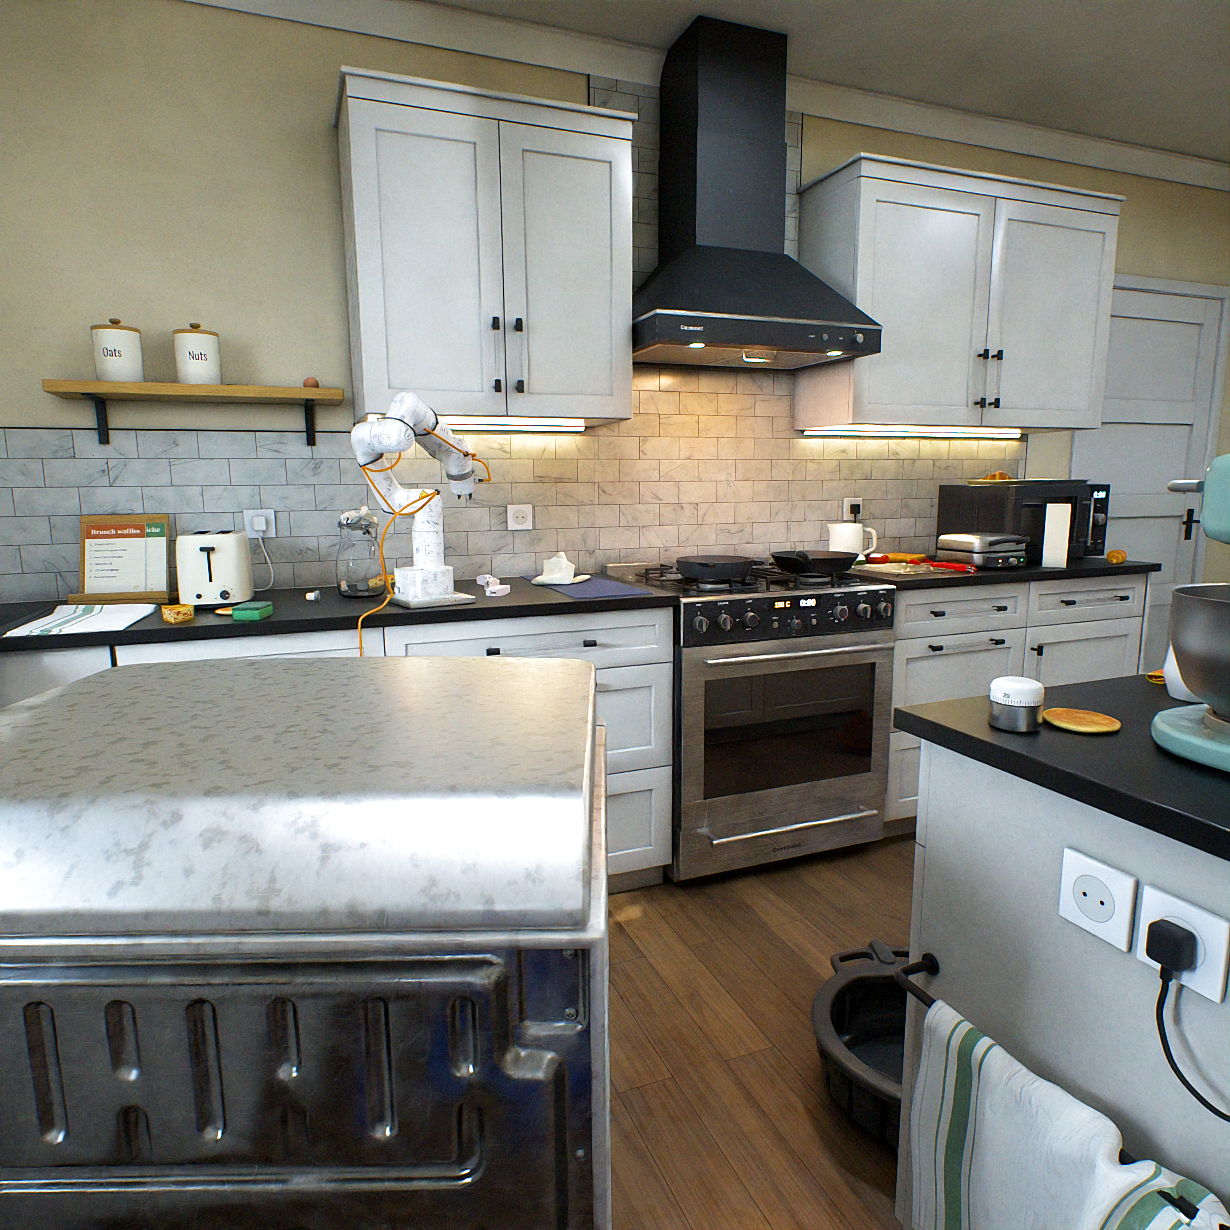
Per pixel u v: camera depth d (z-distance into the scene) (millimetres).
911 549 3369
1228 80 2863
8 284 2149
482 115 2187
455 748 824
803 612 2462
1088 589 2929
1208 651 881
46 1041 685
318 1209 704
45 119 2126
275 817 694
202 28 2220
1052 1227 906
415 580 2111
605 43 2560
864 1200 1422
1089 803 872
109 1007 673
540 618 2185
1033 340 3008
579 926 656
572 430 2754
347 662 1225
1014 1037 1027
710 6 2389
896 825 2871
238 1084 684
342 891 658
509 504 2721
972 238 2840
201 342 2193
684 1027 1876
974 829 1065
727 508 3025
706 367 2889
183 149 2246
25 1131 689
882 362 2780
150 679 1129
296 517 2485
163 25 2188
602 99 2634
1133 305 3633
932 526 3391
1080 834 919
